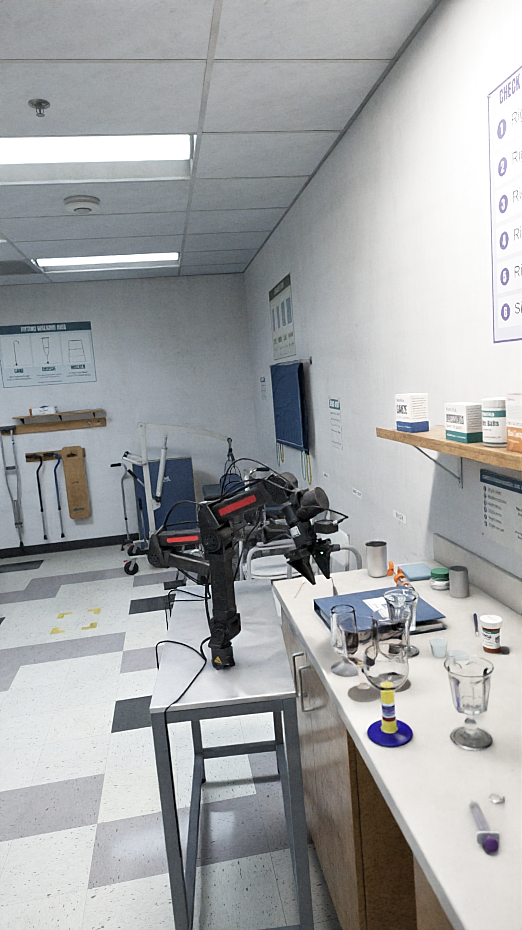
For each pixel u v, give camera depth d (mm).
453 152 1841
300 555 1446
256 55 2054
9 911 1938
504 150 1581
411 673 1427
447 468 2099
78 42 1891
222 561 1623
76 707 3157
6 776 2630
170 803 1550
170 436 6334
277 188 3531
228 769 2555
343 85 2321
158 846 2160
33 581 5352
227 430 6425
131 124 2512
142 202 3590
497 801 989
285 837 2154
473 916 792
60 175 3113
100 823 2298
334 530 1451
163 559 2202
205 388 6332
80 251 4718
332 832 1658
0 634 4214
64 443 6166
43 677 3522
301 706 1739
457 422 1618
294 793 1569
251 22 1861
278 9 1806
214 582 1650
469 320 1849
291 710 1538
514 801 990
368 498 2987
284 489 1483
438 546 2187
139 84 2185
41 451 6139
